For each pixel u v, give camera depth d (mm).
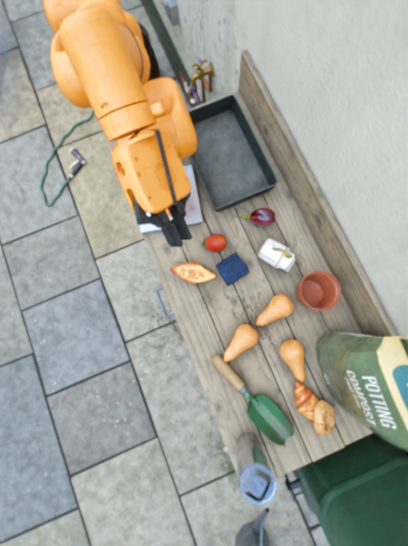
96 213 1804
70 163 1870
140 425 1579
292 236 861
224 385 791
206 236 868
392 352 497
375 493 724
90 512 1510
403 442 512
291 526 1476
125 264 1742
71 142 1904
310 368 794
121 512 1506
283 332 813
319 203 740
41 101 1958
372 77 461
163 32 1780
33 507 1520
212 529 1483
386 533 610
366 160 549
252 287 837
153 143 388
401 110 435
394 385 501
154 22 1920
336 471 864
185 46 1443
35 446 1573
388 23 400
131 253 1753
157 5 1661
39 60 2017
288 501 1496
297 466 752
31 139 1906
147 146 381
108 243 1768
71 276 1737
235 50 907
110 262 1747
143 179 380
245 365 799
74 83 392
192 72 1517
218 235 803
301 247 855
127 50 345
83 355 1653
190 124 578
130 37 373
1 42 2052
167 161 399
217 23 955
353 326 811
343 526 681
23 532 1506
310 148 721
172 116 570
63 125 1920
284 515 1485
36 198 1832
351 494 753
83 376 1633
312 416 742
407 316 622
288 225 868
